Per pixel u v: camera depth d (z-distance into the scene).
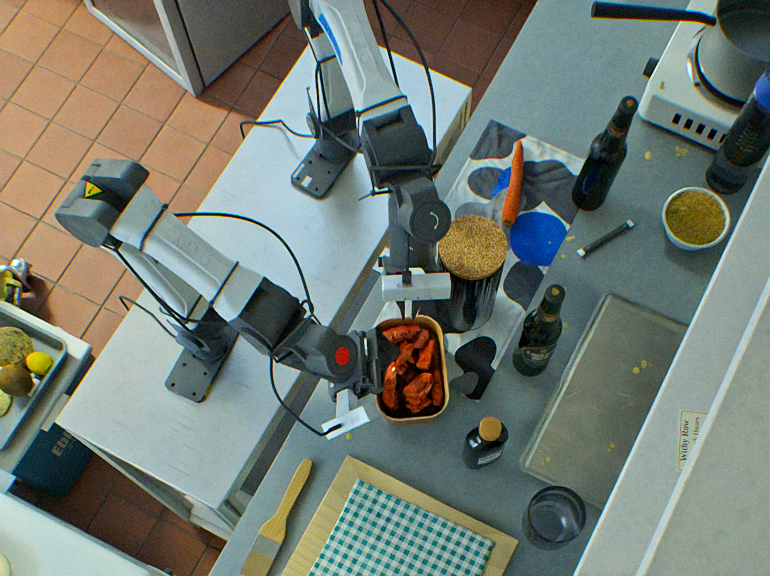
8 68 2.495
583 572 0.819
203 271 1.002
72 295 2.314
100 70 2.494
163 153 2.424
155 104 2.465
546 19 1.459
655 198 1.373
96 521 2.158
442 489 1.251
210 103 2.466
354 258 1.404
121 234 0.973
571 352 1.306
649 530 0.829
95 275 2.329
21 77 2.487
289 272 1.397
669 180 1.381
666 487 0.840
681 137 1.401
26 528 1.287
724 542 0.522
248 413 1.336
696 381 0.868
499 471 1.258
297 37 2.524
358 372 1.153
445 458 1.263
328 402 1.285
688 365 0.872
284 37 2.524
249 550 1.228
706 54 1.304
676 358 0.877
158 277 1.112
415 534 1.221
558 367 1.300
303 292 1.388
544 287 1.333
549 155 1.391
